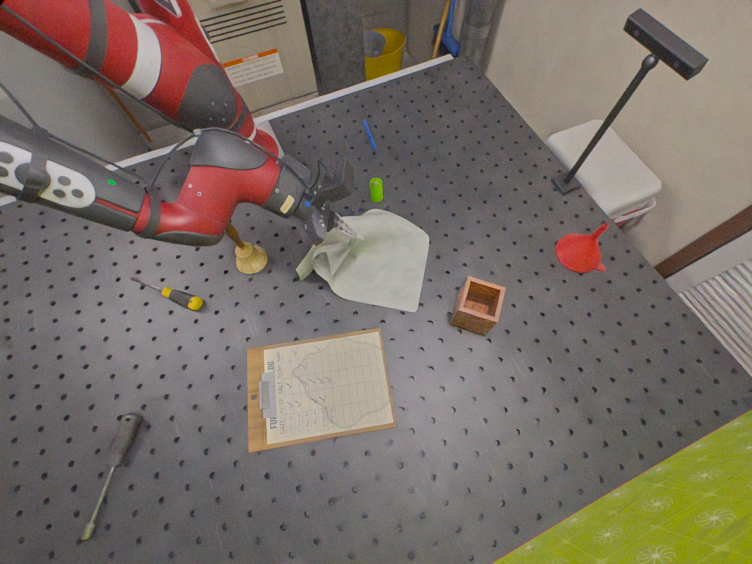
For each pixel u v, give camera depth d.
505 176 0.976
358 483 0.683
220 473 0.691
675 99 1.108
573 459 0.697
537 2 1.416
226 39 1.344
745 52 0.917
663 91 1.129
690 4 0.982
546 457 0.699
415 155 1.003
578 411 0.732
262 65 1.476
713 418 0.726
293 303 0.829
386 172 0.979
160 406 0.741
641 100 1.199
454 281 0.849
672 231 1.280
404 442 0.711
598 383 0.754
